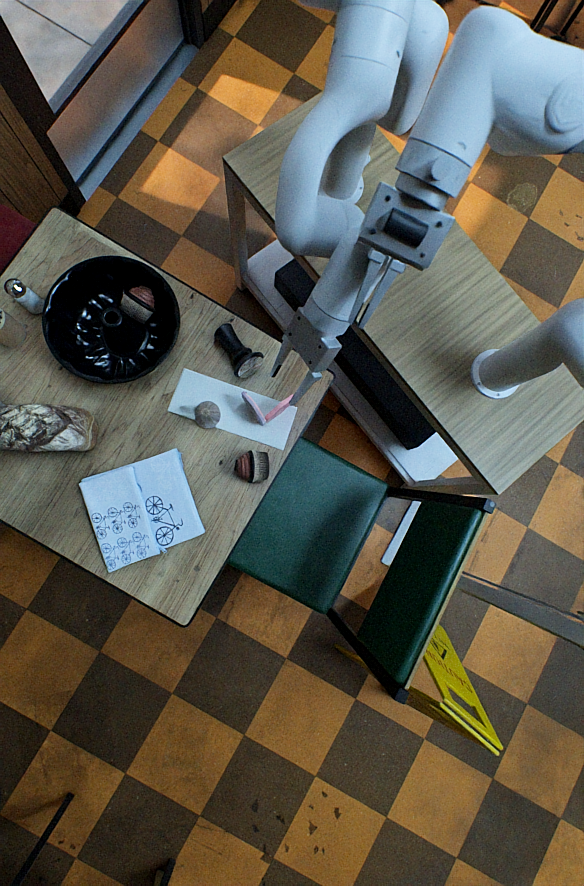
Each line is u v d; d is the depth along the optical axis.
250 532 1.079
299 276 1.393
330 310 0.573
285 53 1.762
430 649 1.188
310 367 0.653
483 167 1.785
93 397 0.804
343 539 1.098
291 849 1.434
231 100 1.717
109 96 1.519
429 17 0.596
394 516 1.590
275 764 1.459
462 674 1.210
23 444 0.688
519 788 1.522
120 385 0.811
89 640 1.450
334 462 1.118
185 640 1.477
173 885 1.391
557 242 1.777
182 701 1.455
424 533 0.866
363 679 1.516
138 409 0.809
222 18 1.747
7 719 1.402
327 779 1.468
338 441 1.602
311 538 1.091
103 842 1.387
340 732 1.489
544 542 1.630
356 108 0.469
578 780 1.543
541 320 1.732
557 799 1.529
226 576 1.513
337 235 0.546
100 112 1.521
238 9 1.765
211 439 0.815
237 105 1.717
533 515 1.638
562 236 1.783
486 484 0.985
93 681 1.435
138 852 1.393
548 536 1.634
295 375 0.843
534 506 1.642
